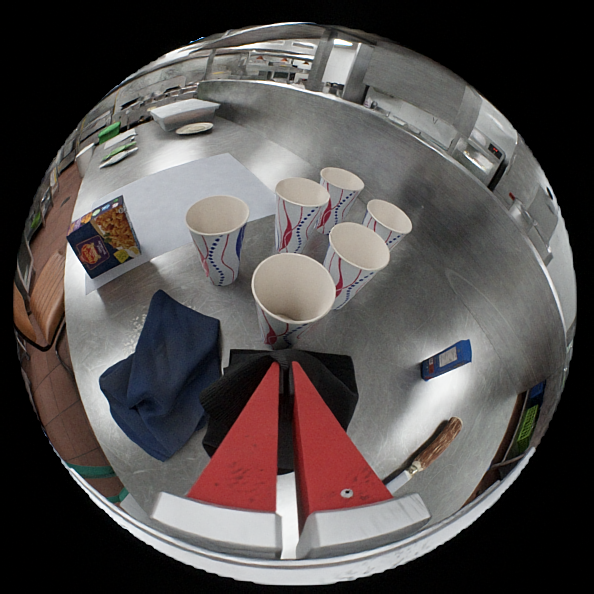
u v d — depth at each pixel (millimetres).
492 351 421
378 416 308
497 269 360
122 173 522
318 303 283
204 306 349
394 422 306
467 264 428
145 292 338
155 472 203
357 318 391
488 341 434
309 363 246
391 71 294
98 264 312
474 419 321
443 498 225
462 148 1485
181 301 345
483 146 1090
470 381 366
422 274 491
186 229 425
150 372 256
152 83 2243
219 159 604
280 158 661
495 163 1073
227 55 2669
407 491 241
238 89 681
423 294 457
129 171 530
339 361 333
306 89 509
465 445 289
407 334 394
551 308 230
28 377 488
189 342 300
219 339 327
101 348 271
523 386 343
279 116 639
